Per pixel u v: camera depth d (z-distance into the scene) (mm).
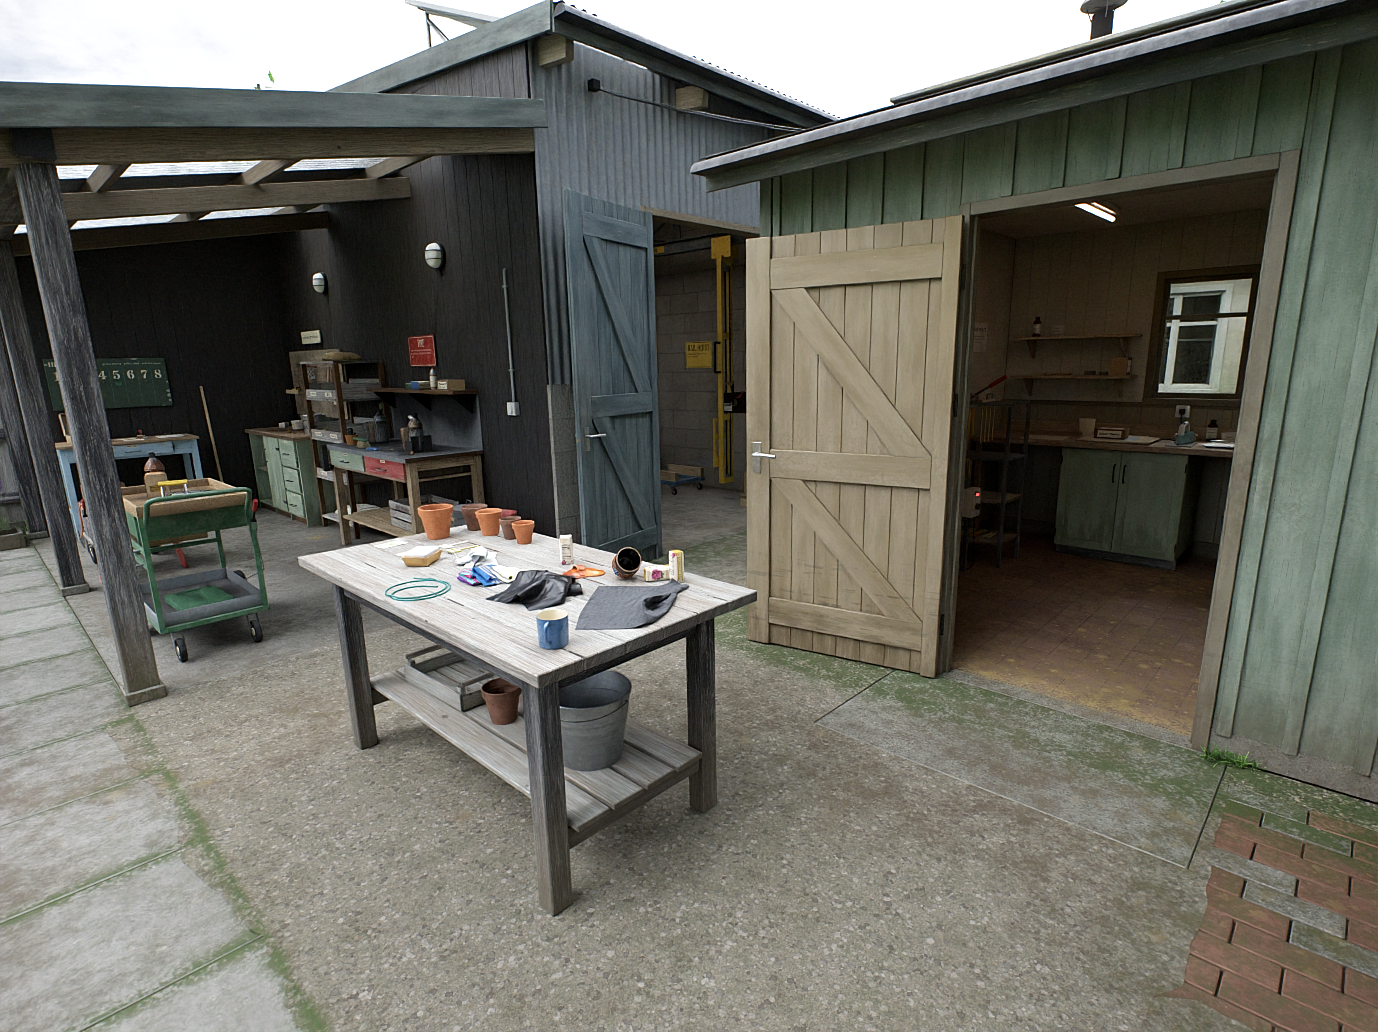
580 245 4364
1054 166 2689
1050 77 2327
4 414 6261
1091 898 1982
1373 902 1946
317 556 2726
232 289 7348
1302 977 1720
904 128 2794
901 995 1693
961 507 3284
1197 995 1677
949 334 3000
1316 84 2177
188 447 6870
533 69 4234
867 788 2510
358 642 2749
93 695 3342
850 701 3147
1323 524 2336
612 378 4793
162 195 4343
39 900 2048
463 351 5290
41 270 2820
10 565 5642
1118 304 5346
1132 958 1783
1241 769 2582
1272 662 2508
